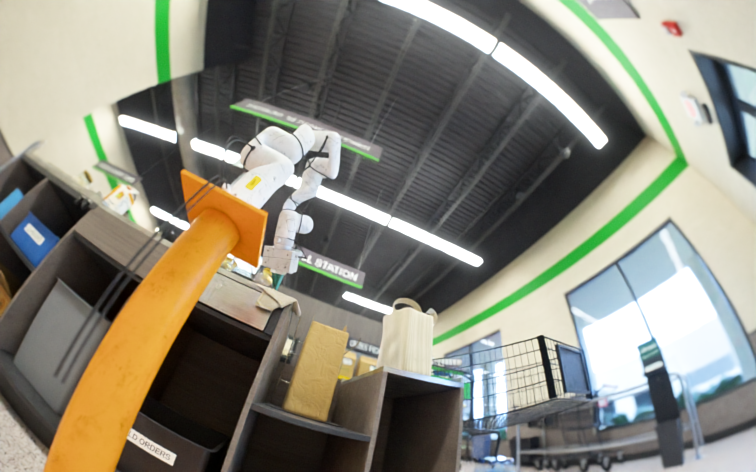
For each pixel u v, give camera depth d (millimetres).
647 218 2079
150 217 6673
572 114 2396
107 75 1394
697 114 680
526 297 4250
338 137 837
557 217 4063
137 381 221
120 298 858
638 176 2298
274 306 689
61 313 387
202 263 371
